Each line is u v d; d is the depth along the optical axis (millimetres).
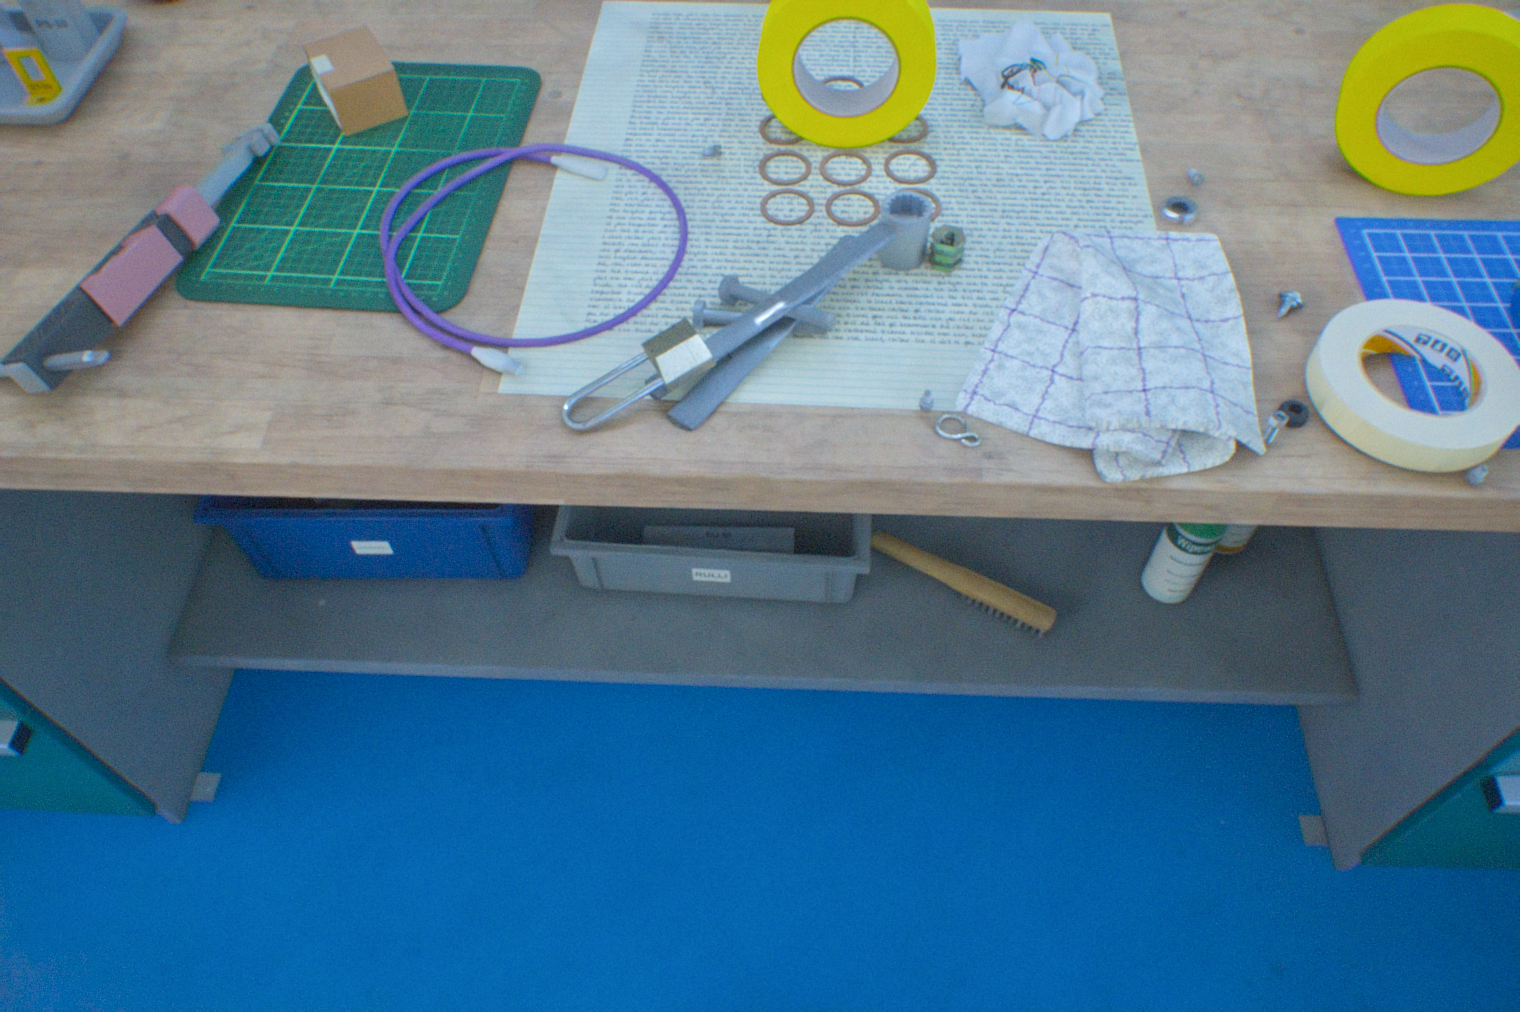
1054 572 1510
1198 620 1464
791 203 862
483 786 1536
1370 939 1398
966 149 897
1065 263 812
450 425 739
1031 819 1497
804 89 865
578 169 877
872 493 721
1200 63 962
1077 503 720
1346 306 790
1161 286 796
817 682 1430
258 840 1496
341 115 899
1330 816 1465
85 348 754
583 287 812
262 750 1571
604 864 1471
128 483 751
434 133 916
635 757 1557
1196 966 1384
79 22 966
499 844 1489
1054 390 742
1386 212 847
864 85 949
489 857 1479
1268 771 1530
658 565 1437
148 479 746
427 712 1601
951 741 1564
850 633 1461
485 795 1529
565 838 1492
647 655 1447
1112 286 769
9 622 1162
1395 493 696
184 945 1417
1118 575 1505
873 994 1373
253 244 841
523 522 1496
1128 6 1015
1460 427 690
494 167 889
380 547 1448
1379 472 705
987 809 1506
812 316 744
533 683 1626
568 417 733
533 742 1573
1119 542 1536
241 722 1596
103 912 1442
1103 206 854
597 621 1477
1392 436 689
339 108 893
